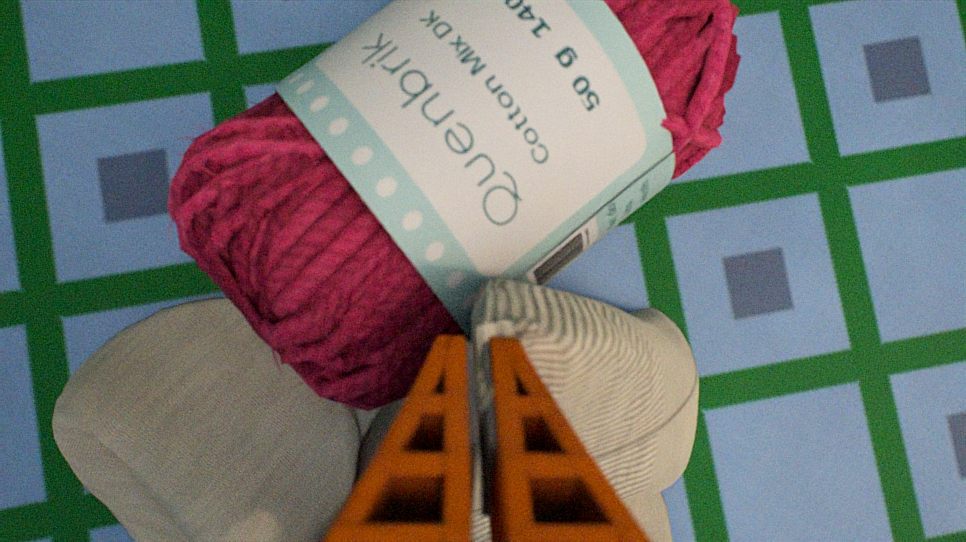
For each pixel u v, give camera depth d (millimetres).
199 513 161
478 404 88
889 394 194
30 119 184
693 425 161
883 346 195
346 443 171
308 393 170
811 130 199
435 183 120
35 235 181
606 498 74
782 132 199
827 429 192
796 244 196
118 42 187
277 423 167
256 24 190
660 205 194
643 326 140
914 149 201
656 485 160
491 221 125
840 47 202
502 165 122
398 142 120
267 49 190
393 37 127
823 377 193
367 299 121
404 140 120
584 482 76
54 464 176
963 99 204
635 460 150
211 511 162
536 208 128
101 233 182
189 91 187
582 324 110
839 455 191
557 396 111
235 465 164
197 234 124
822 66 201
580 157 128
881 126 201
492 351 95
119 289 182
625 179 137
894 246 198
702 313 192
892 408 194
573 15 124
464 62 122
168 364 169
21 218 181
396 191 119
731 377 191
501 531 73
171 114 187
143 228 183
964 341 197
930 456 193
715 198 196
